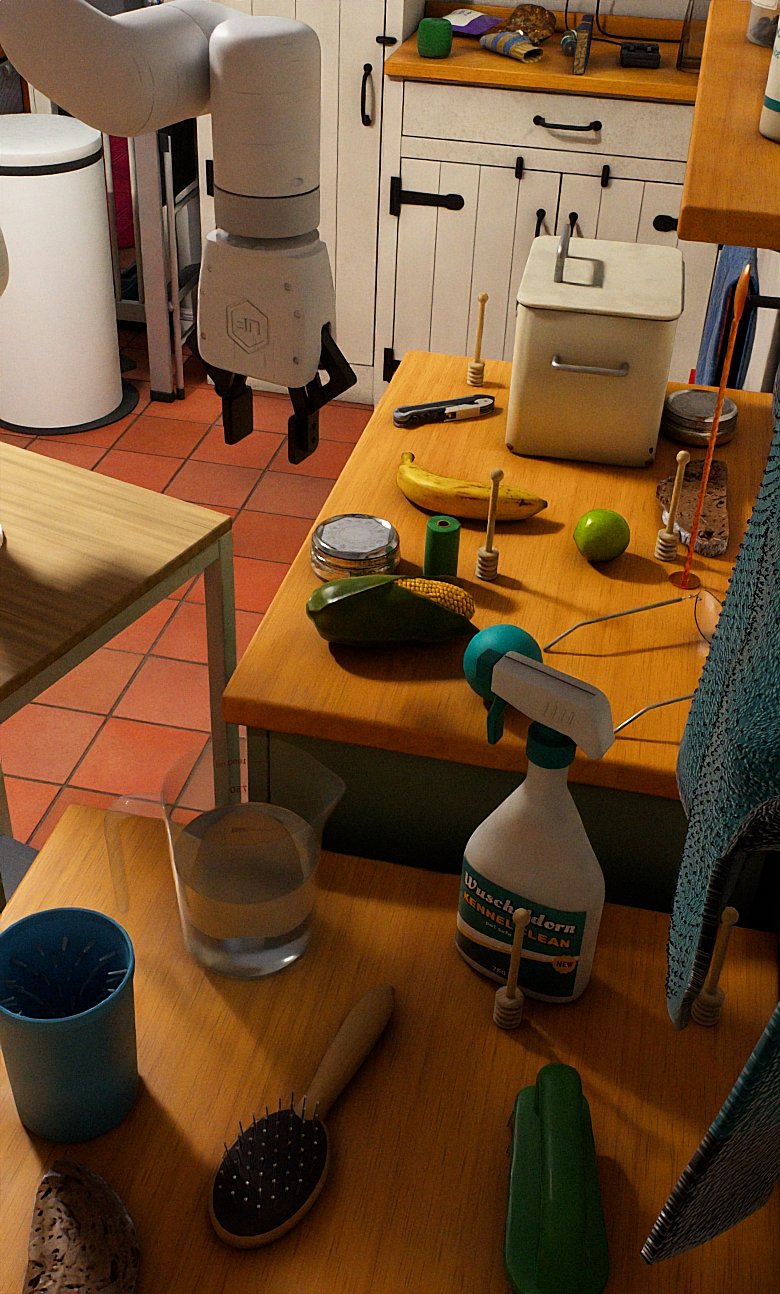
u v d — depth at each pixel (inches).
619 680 44.07
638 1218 33.59
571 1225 30.03
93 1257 31.62
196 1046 37.42
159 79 34.64
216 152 36.42
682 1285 32.20
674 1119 35.97
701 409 58.00
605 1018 38.66
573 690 33.87
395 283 126.25
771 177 33.62
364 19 119.88
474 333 126.97
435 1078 36.80
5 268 49.29
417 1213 33.51
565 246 54.32
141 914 41.37
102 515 55.63
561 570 49.54
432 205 120.97
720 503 52.95
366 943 40.70
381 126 125.12
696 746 28.12
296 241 37.90
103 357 132.18
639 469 56.27
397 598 43.81
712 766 20.82
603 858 43.56
